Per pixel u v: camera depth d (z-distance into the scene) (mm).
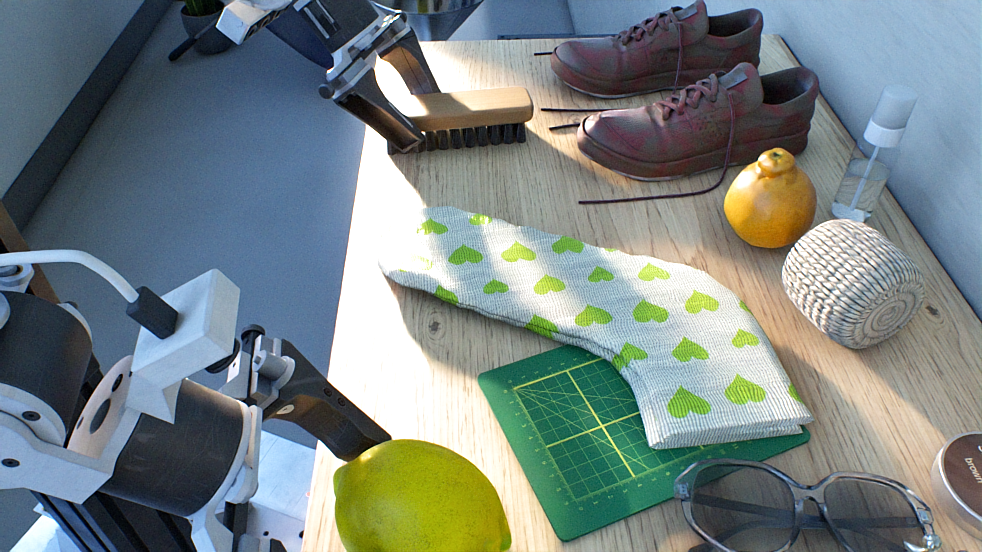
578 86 766
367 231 623
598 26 2118
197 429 310
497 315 535
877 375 507
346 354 525
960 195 570
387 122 668
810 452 464
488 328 542
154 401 290
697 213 637
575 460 458
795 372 510
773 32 910
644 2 1563
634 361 493
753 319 523
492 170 685
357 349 528
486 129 735
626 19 1745
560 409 486
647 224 627
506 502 441
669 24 747
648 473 451
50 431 269
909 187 637
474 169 686
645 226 625
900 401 491
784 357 520
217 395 331
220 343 268
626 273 560
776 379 482
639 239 613
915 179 627
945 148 586
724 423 457
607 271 562
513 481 451
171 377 275
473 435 475
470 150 709
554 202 650
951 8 573
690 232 619
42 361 273
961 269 571
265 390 378
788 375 508
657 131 657
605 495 440
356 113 646
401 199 654
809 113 669
